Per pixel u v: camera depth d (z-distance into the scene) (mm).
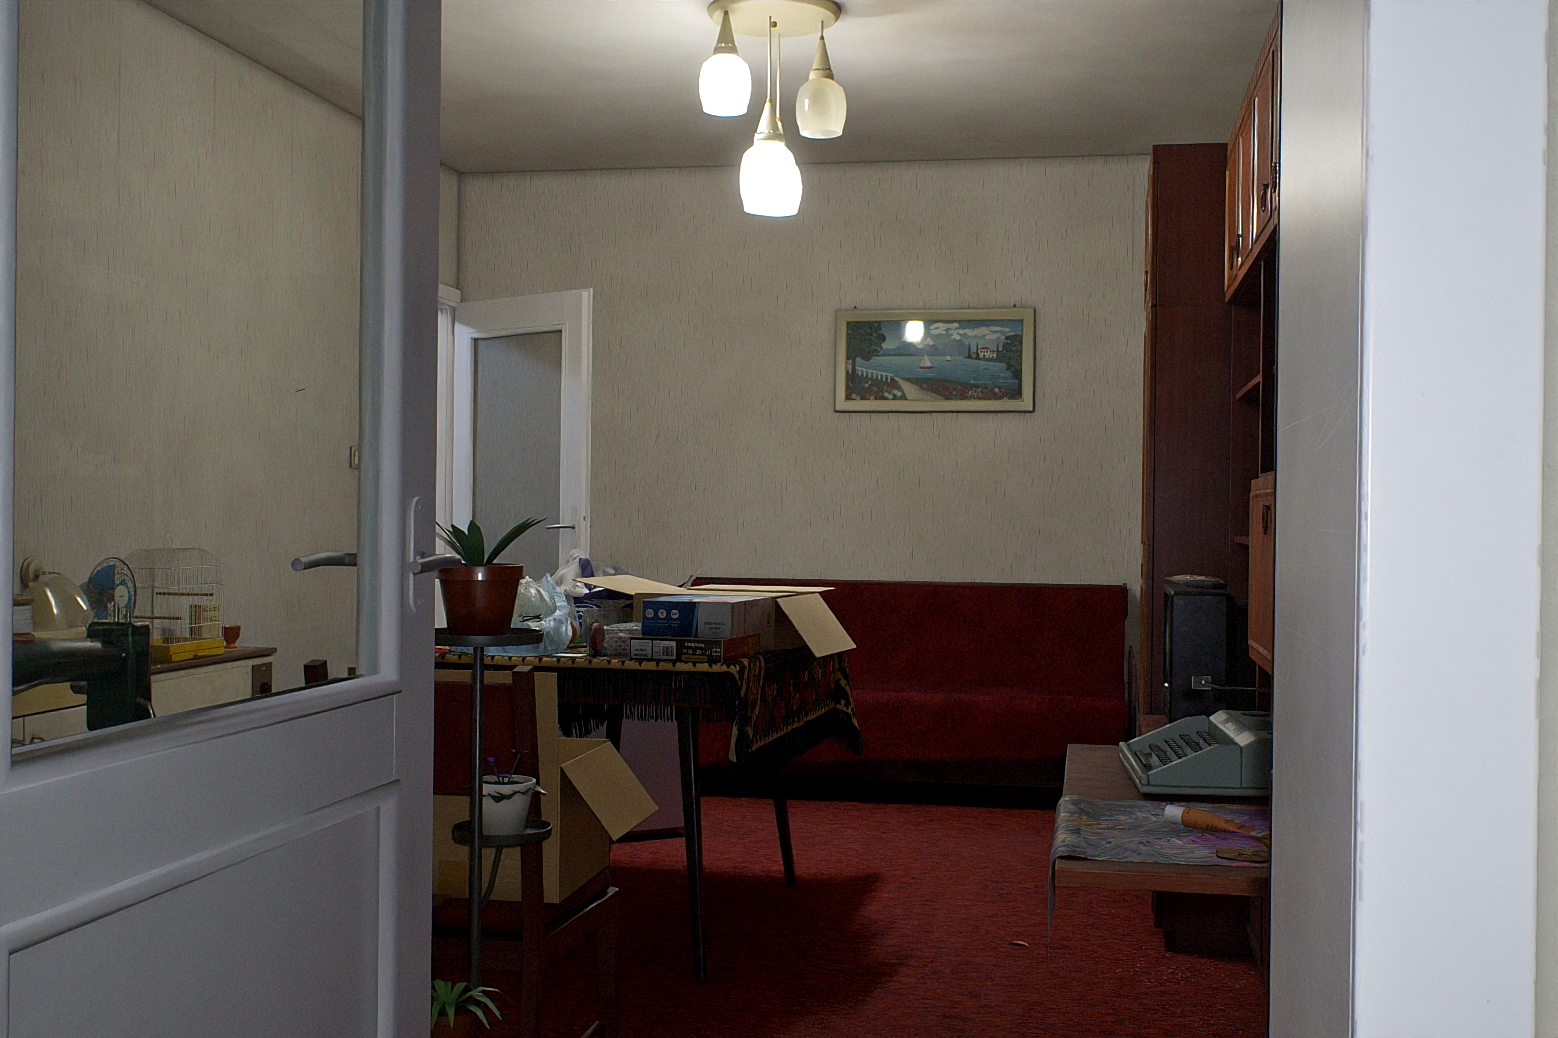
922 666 6807
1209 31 5111
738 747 3751
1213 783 1989
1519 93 587
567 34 5225
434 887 2698
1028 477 6946
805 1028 3535
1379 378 596
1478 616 590
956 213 6999
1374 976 597
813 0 4797
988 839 5631
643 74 5691
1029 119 6269
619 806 2770
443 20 5091
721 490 7188
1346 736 625
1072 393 6912
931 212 7018
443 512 7356
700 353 7204
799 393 7124
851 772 6278
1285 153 851
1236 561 5036
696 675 3770
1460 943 591
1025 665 6732
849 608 6895
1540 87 586
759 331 7155
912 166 7033
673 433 7227
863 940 4273
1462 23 590
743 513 7170
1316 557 714
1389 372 595
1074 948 4218
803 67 5577
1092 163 6895
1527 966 587
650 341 7245
